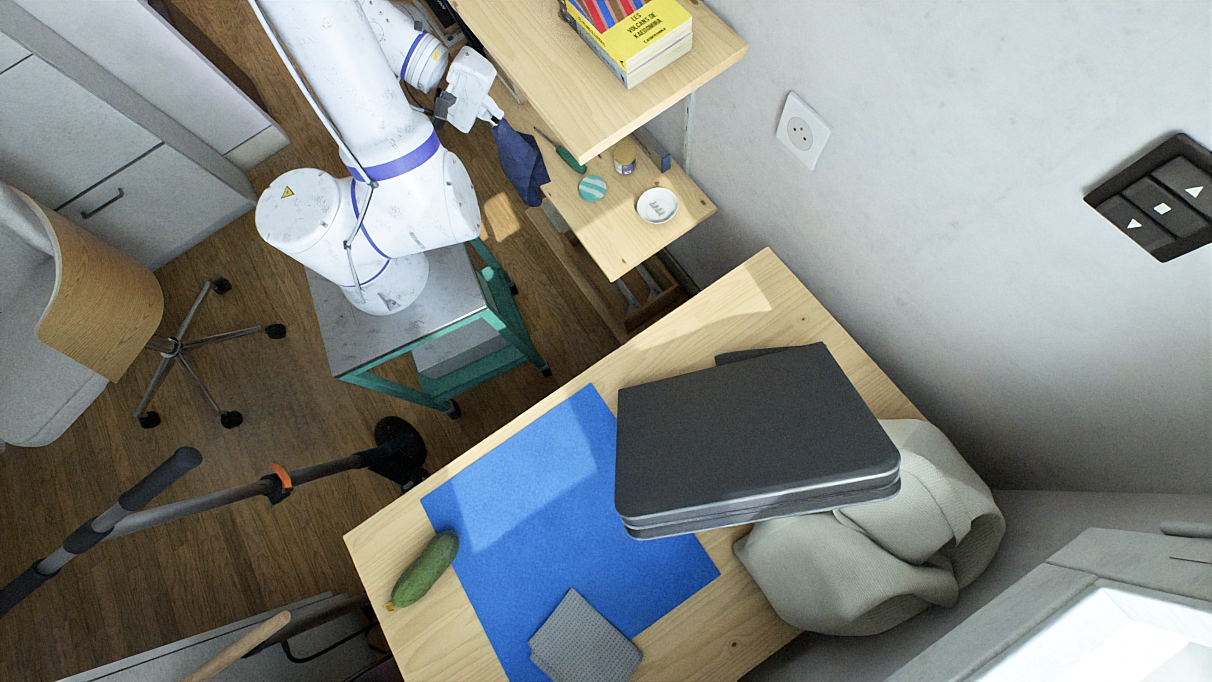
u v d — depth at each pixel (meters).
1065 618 0.392
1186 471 0.479
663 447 0.631
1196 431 0.448
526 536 0.766
